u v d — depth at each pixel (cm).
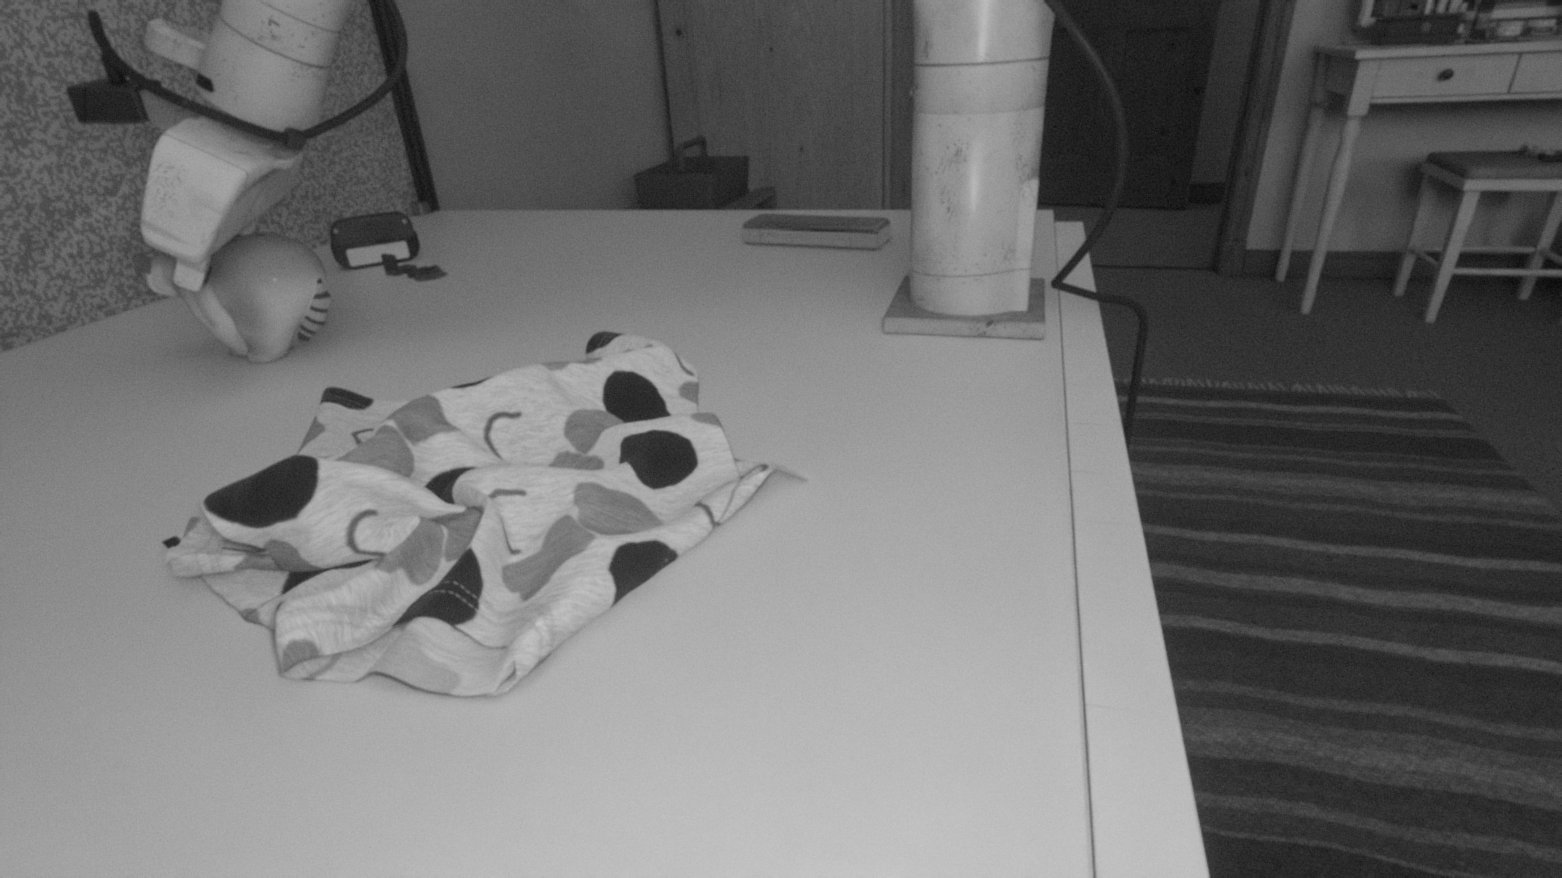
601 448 44.6
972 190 56.7
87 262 77.3
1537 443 178.2
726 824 24.7
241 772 27.6
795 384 54.4
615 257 88.6
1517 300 257.4
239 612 35.4
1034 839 23.6
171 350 68.9
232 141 55.7
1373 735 111.0
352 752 28.1
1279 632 129.9
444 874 23.7
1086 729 27.6
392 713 29.6
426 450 42.1
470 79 139.3
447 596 32.5
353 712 29.8
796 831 24.3
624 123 190.6
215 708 30.4
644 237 96.5
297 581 37.0
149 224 52.5
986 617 32.4
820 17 186.3
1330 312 257.8
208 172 52.4
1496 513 155.2
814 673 30.2
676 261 85.5
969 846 23.5
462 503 39.3
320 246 102.8
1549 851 94.8
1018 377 53.3
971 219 57.6
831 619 32.8
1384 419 191.4
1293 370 220.1
